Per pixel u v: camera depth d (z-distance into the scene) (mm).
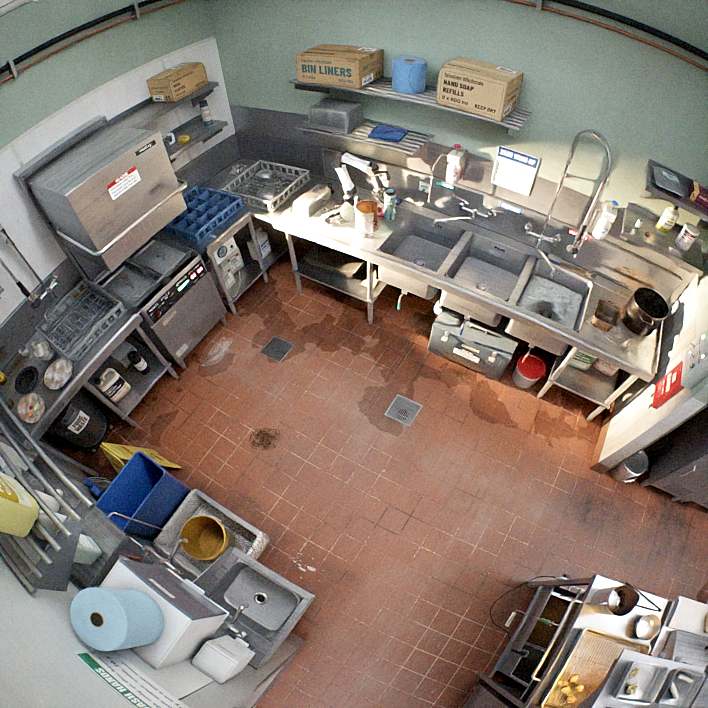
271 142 3071
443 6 1622
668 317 2371
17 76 1307
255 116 2942
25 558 717
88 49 1627
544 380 3078
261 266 3470
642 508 2465
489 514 2532
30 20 1140
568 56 1546
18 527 716
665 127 1546
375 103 2392
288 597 1657
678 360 1963
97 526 1089
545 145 2063
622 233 1944
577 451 2746
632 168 1857
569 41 1471
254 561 1632
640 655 915
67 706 388
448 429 2878
